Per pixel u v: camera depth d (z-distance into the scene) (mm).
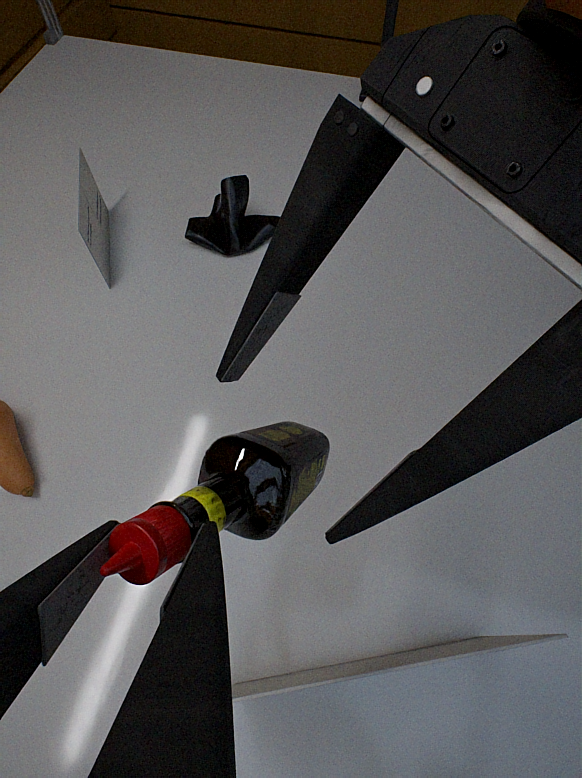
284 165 754
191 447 535
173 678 95
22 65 1038
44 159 767
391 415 550
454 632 446
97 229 629
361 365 582
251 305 217
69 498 509
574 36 118
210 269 656
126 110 825
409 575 470
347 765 401
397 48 161
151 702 88
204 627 112
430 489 167
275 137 786
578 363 133
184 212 708
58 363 588
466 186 157
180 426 547
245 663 436
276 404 558
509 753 403
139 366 585
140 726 83
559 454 526
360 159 176
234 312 621
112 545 164
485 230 684
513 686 425
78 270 658
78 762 404
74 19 1149
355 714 417
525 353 144
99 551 158
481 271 648
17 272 657
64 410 558
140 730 82
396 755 403
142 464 526
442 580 467
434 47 152
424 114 155
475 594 461
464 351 589
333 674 324
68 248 677
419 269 651
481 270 649
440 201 712
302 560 477
